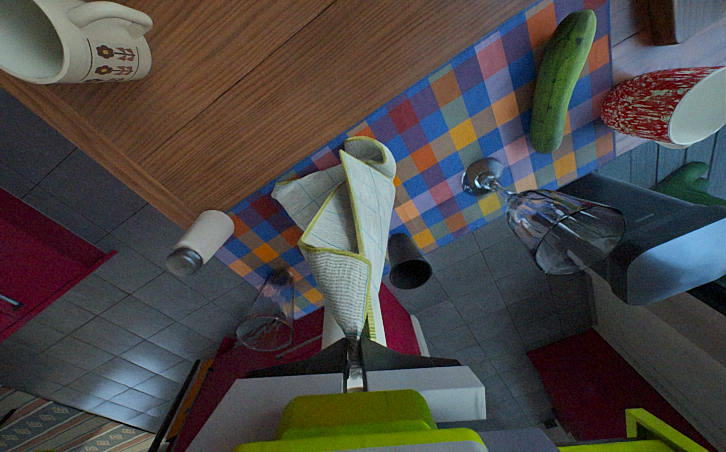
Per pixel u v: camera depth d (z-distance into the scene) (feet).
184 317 5.259
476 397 0.244
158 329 5.389
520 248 4.960
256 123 1.077
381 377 0.264
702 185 4.285
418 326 5.638
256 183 1.220
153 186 1.188
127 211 3.904
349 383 0.802
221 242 1.194
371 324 0.480
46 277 3.360
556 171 1.309
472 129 1.160
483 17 0.944
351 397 0.184
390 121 1.113
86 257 3.984
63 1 0.649
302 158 1.173
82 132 1.044
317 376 0.269
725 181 4.481
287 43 0.939
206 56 0.941
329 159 1.182
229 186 1.217
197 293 4.926
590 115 1.168
